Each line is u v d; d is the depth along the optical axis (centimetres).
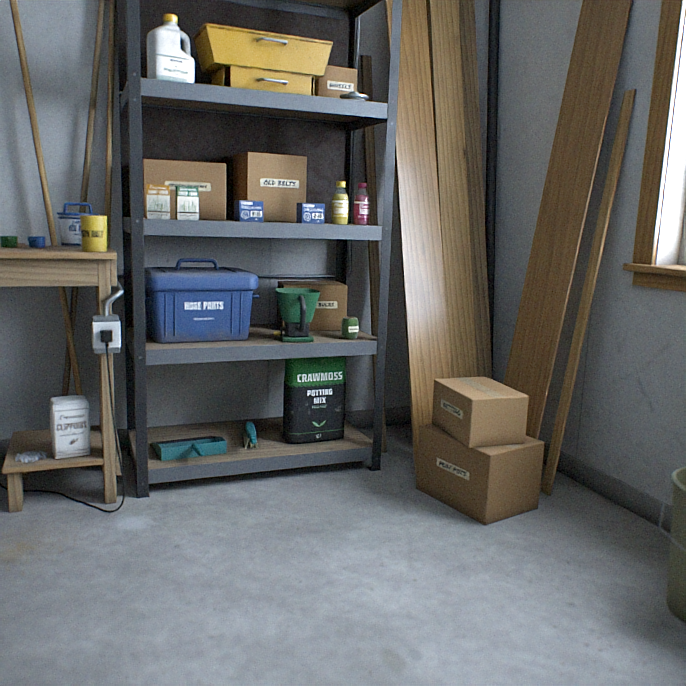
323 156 286.6
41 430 254.0
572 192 246.4
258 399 302.0
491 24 299.8
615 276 243.6
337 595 179.9
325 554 201.4
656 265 225.1
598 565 200.7
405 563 197.8
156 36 219.3
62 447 225.3
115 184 264.1
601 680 150.2
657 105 221.5
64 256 208.7
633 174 234.2
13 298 258.2
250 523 219.8
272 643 158.9
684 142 221.3
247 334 252.3
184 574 187.7
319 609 173.2
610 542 215.5
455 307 284.7
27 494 236.1
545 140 277.2
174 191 246.3
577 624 170.8
